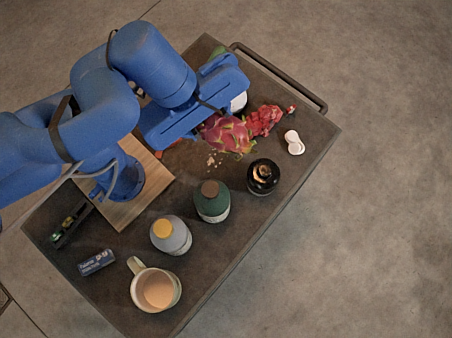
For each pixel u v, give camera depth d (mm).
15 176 618
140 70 493
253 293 1671
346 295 1661
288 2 2110
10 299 1647
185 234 811
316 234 1741
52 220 959
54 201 973
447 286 1657
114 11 2104
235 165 998
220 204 811
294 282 1682
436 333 1593
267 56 2002
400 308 1637
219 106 651
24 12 2135
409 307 1636
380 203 1778
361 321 1626
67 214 963
